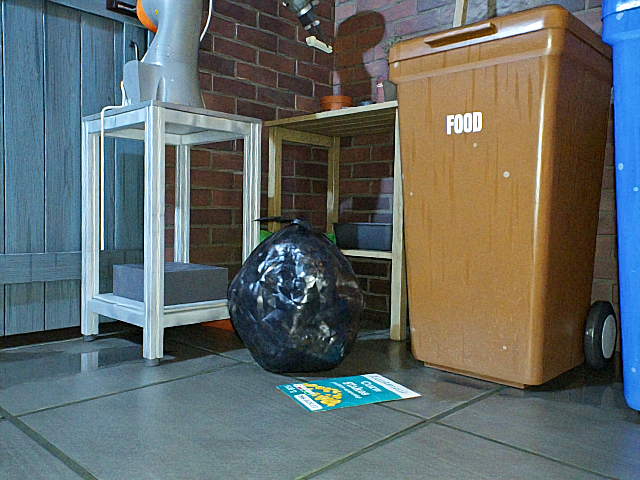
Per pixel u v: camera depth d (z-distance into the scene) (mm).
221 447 1013
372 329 2103
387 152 2462
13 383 1378
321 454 989
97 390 1329
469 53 1370
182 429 1095
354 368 1557
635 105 1153
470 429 1127
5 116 1689
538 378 1361
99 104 1891
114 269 1830
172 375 1458
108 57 1907
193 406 1227
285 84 2458
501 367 1403
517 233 1344
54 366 1530
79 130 1846
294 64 2494
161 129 1525
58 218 1809
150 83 1685
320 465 946
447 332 1500
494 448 1033
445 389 1384
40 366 1529
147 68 1683
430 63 1444
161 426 1110
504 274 1375
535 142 1296
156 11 1709
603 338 1537
